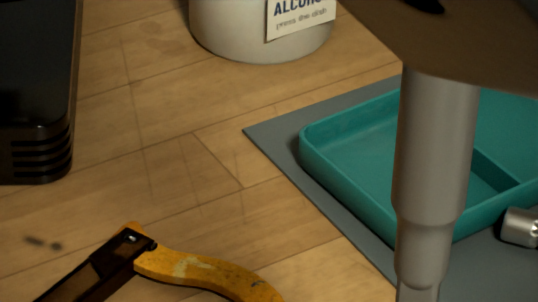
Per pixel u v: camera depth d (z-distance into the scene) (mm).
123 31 676
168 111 630
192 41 671
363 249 563
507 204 569
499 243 567
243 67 656
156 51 664
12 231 569
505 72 67
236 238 569
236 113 630
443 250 342
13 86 592
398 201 334
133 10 689
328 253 564
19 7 636
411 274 345
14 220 574
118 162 603
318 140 603
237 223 576
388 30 69
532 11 59
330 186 582
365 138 612
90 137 615
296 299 544
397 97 617
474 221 563
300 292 547
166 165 602
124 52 663
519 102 634
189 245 565
